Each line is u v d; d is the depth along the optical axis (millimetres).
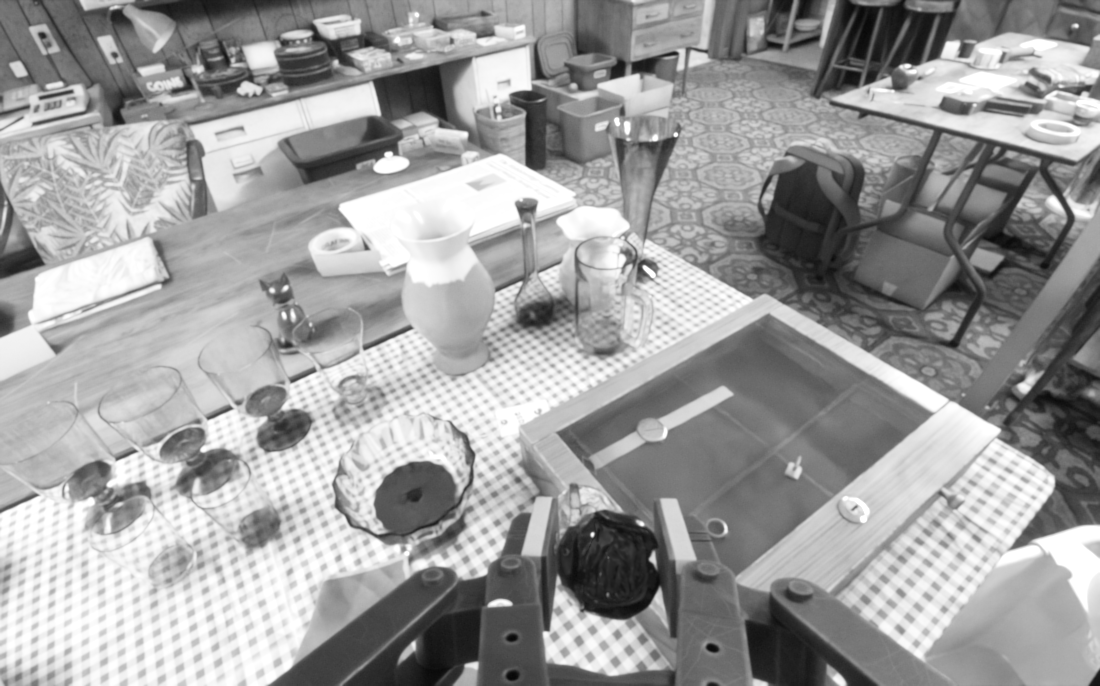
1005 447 590
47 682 458
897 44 3165
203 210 1631
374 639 102
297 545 551
